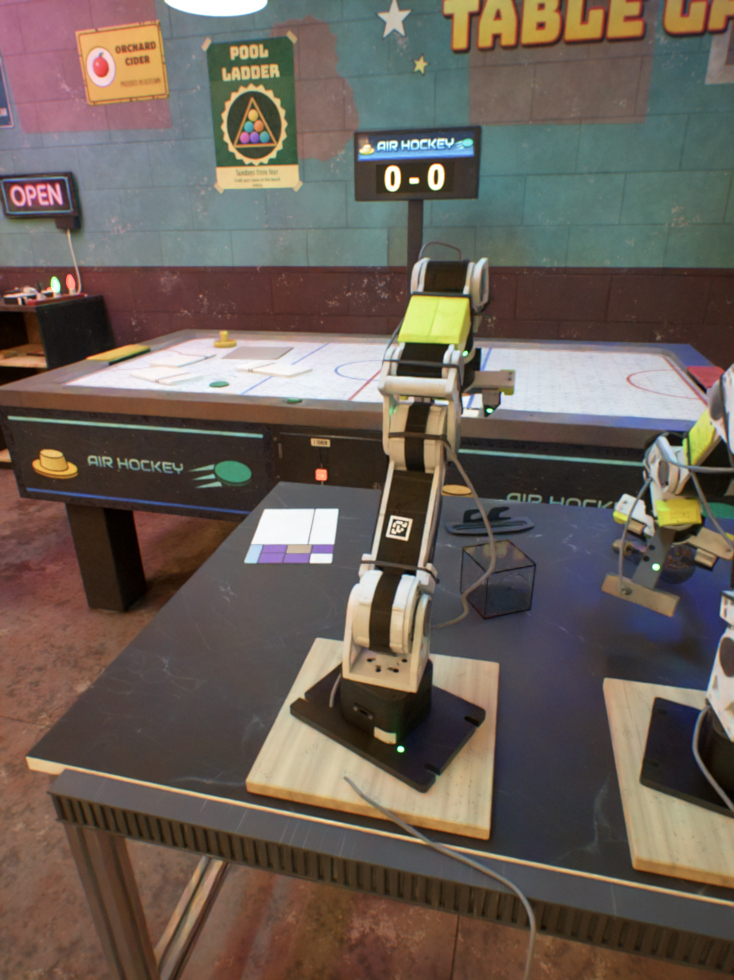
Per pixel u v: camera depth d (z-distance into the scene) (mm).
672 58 2366
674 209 2562
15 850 1338
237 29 2713
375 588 610
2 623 2113
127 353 2317
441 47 2546
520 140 2606
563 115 2531
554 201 2664
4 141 3197
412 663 606
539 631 840
